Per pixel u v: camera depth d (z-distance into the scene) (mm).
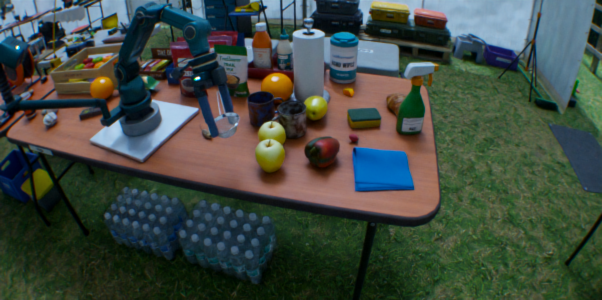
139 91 930
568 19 2384
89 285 1302
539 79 3166
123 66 859
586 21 2046
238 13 3258
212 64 703
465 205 1741
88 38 2055
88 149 945
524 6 3238
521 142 2215
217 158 905
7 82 507
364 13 3920
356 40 1170
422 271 1426
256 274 1344
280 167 874
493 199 1766
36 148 980
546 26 2914
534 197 1757
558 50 2669
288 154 917
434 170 859
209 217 1432
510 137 2265
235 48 1077
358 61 1529
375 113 1022
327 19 3444
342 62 1194
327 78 1287
